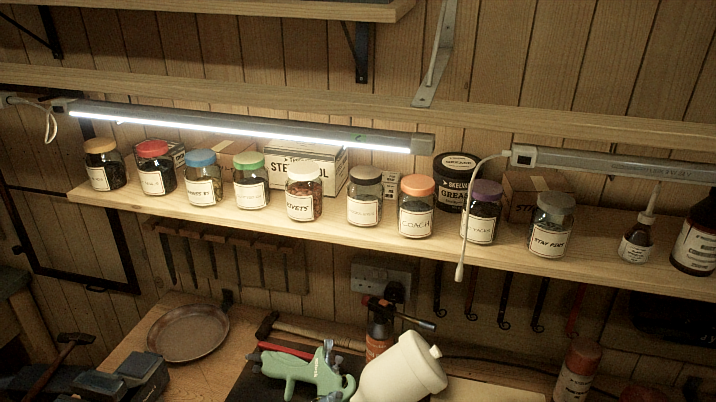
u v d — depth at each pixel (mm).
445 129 940
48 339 1667
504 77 863
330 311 1273
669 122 546
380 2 697
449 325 1169
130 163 1084
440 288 1086
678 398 1082
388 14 666
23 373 1311
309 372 1023
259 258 1168
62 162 1248
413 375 890
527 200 853
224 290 1328
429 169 992
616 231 859
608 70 814
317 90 638
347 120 984
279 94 621
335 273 1201
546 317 1084
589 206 936
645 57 790
